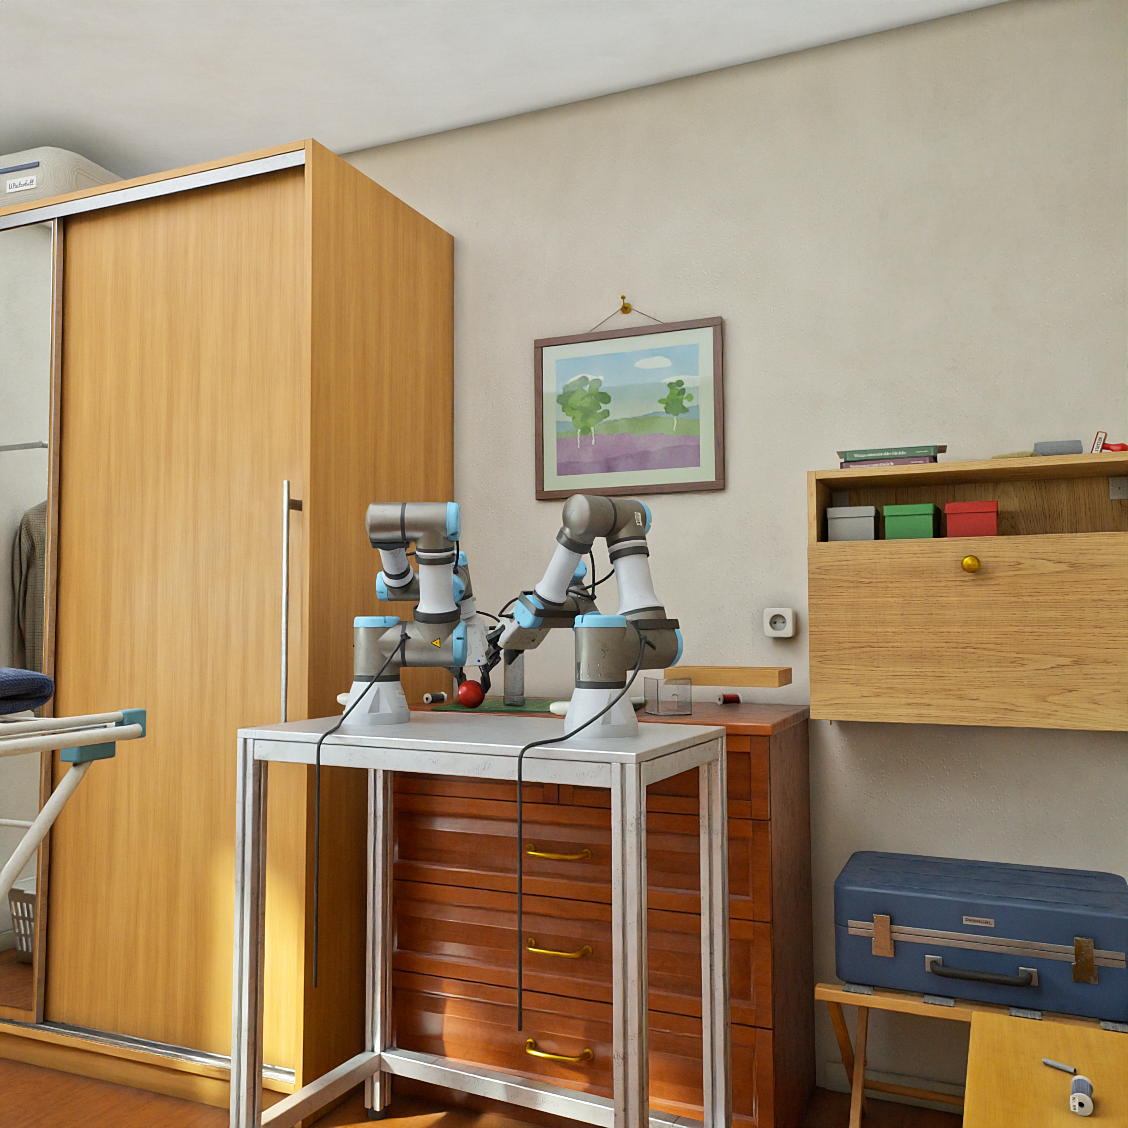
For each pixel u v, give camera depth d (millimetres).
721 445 2440
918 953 1815
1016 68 2236
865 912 1854
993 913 1770
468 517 2728
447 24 2318
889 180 2332
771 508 2402
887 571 2045
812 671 2094
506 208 2728
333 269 2276
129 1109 2210
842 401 2348
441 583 1937
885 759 2272
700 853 1845
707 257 2496
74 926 2438
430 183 2828
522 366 2685
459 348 2765
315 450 2198
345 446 2299
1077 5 2195
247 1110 1819
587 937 2070
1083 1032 1460
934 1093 2066
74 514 2507
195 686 2328
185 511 2366
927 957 1805
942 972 1757
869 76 2362
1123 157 2144
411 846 2244
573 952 2040
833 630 2082
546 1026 2098
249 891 1838
